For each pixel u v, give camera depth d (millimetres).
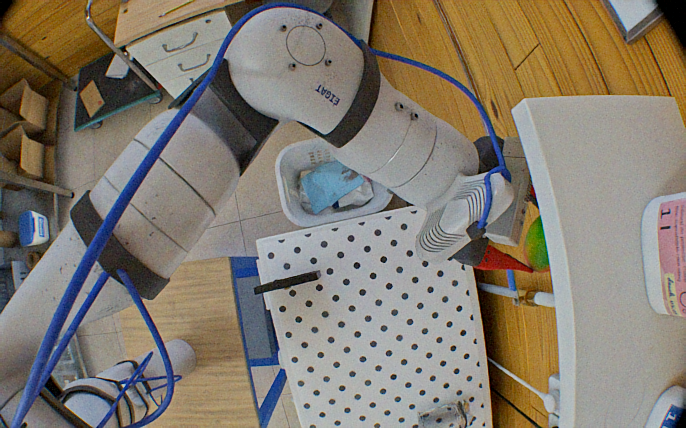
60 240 146
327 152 1638
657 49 193
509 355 749
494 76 572
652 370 176
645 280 178
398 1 947
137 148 160
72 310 146
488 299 852
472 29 586
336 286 748
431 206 275
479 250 313
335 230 757
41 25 1074
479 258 316
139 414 417
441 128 254
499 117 603
